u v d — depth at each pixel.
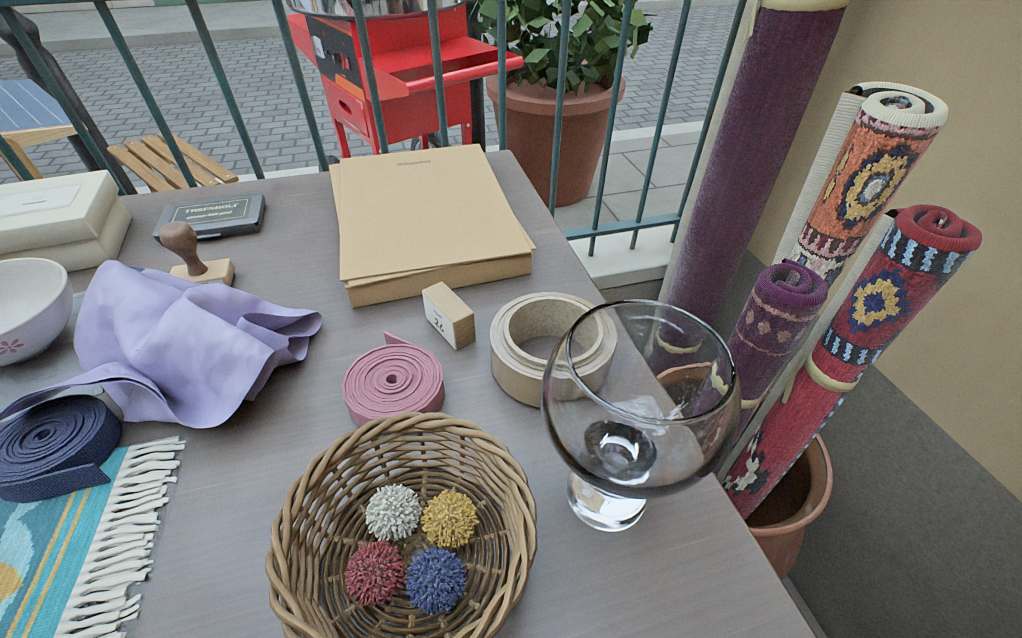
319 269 0.542
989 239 0.572
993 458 0.611
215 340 0.358
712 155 0.799
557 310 0.440
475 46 1.260
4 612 0.292
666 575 0.309
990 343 0.591
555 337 0.463
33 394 0.342
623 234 1.159
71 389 0.419
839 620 0.920
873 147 0.448
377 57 1.194
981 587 0.655
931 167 0.619
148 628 0.289
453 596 0.276
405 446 0.344
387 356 0.416
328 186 0.681
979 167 0.569
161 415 0.376
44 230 0.501
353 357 0.446
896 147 0.438
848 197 0.484
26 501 0.340
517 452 0.373
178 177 1.612
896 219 0.445
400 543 0.321
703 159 0.831
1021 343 0.561
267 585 0.306
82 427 0.364
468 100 1.453
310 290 0.516
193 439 0.383
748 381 0.582
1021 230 0.541
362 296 0.487
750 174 0.761
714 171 0.796
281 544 0.271
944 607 0.711
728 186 0.786
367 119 1.312
